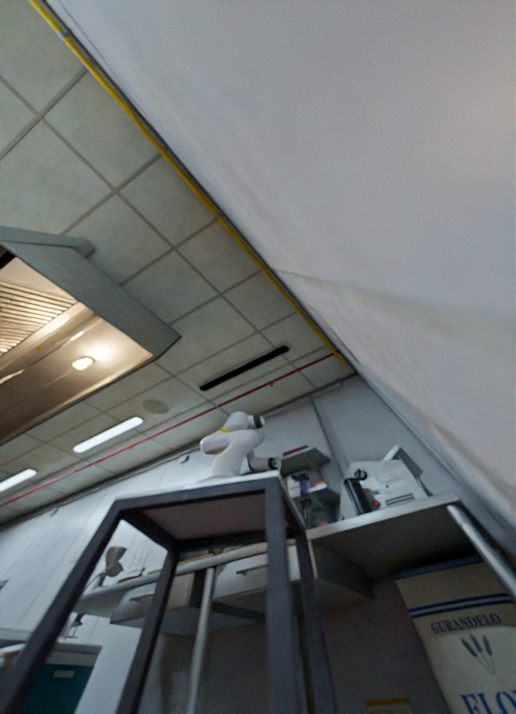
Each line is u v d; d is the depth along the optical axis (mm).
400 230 123
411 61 64
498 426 208
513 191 66
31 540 3558
